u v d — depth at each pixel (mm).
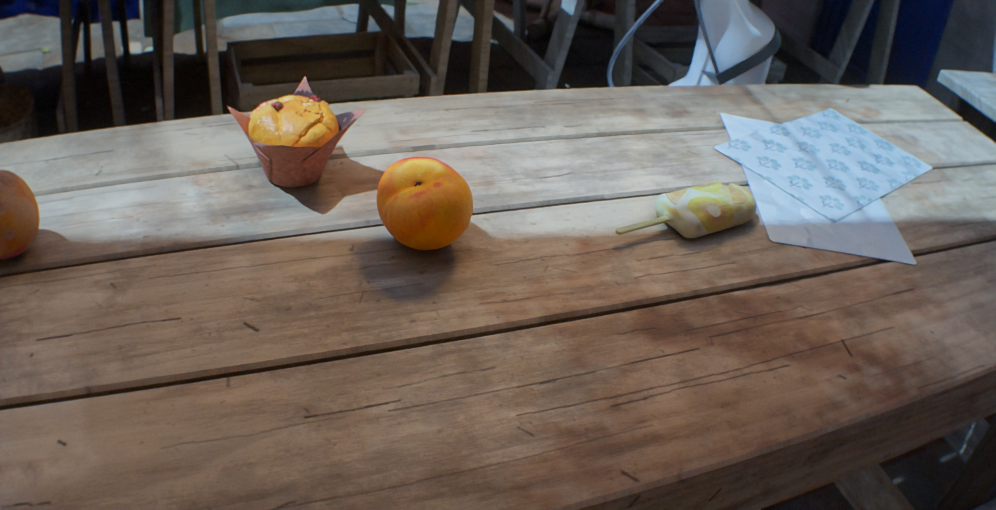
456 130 847
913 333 669
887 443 670
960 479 1063
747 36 1077
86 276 598
